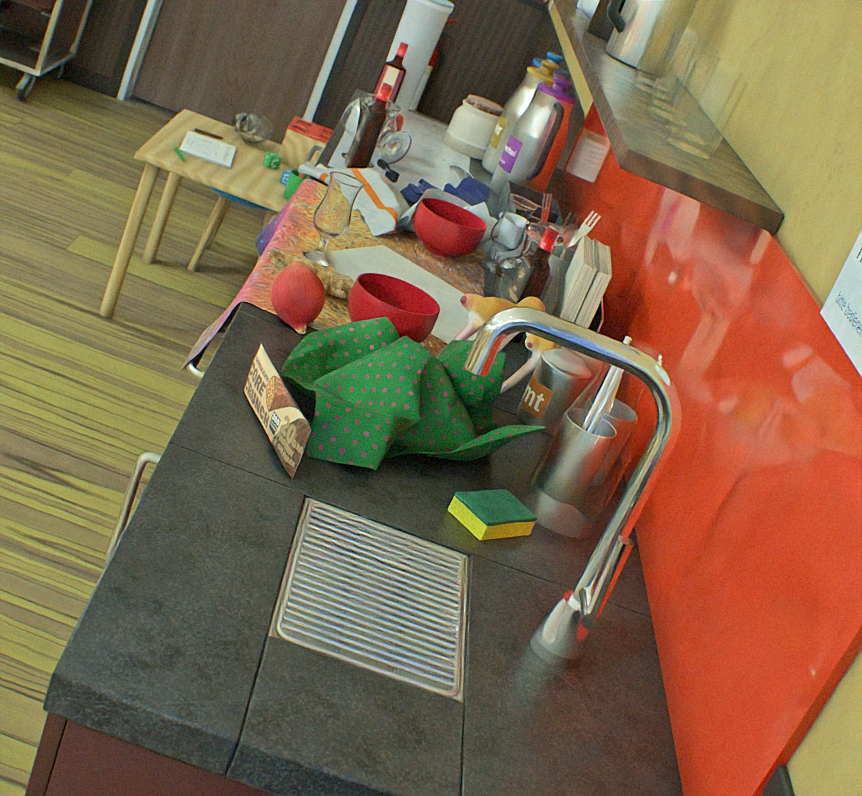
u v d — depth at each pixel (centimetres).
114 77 568.6
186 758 99.8
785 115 162.2
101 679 98.9
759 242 151.4
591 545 150.6
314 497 136.8
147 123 556.7
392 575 129.2
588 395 182.4
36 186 444.1
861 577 96.8
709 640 122.2
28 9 552.2
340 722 105.6
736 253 158.8
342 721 105.8
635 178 234.6
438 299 204.6
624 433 162.7
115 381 343.3
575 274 192.8
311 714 105.1
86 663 99.8
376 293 184.0
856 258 119.2
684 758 116.9
